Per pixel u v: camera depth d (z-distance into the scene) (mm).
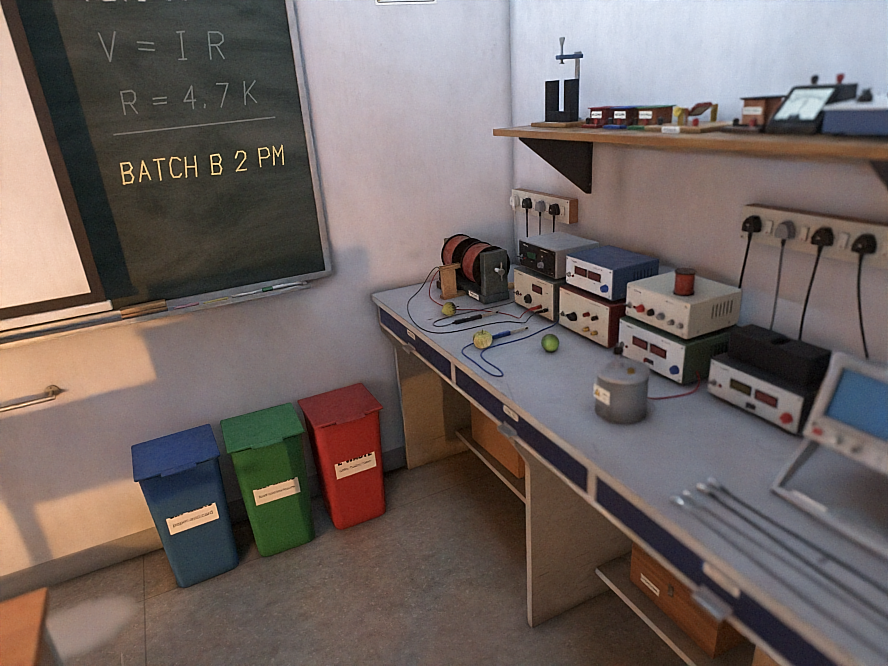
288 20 1786
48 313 1646
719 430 1209
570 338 1693
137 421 1990
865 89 977
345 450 2073
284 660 1700
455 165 2203
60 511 1973
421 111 2080
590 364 1530
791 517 963
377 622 1800
